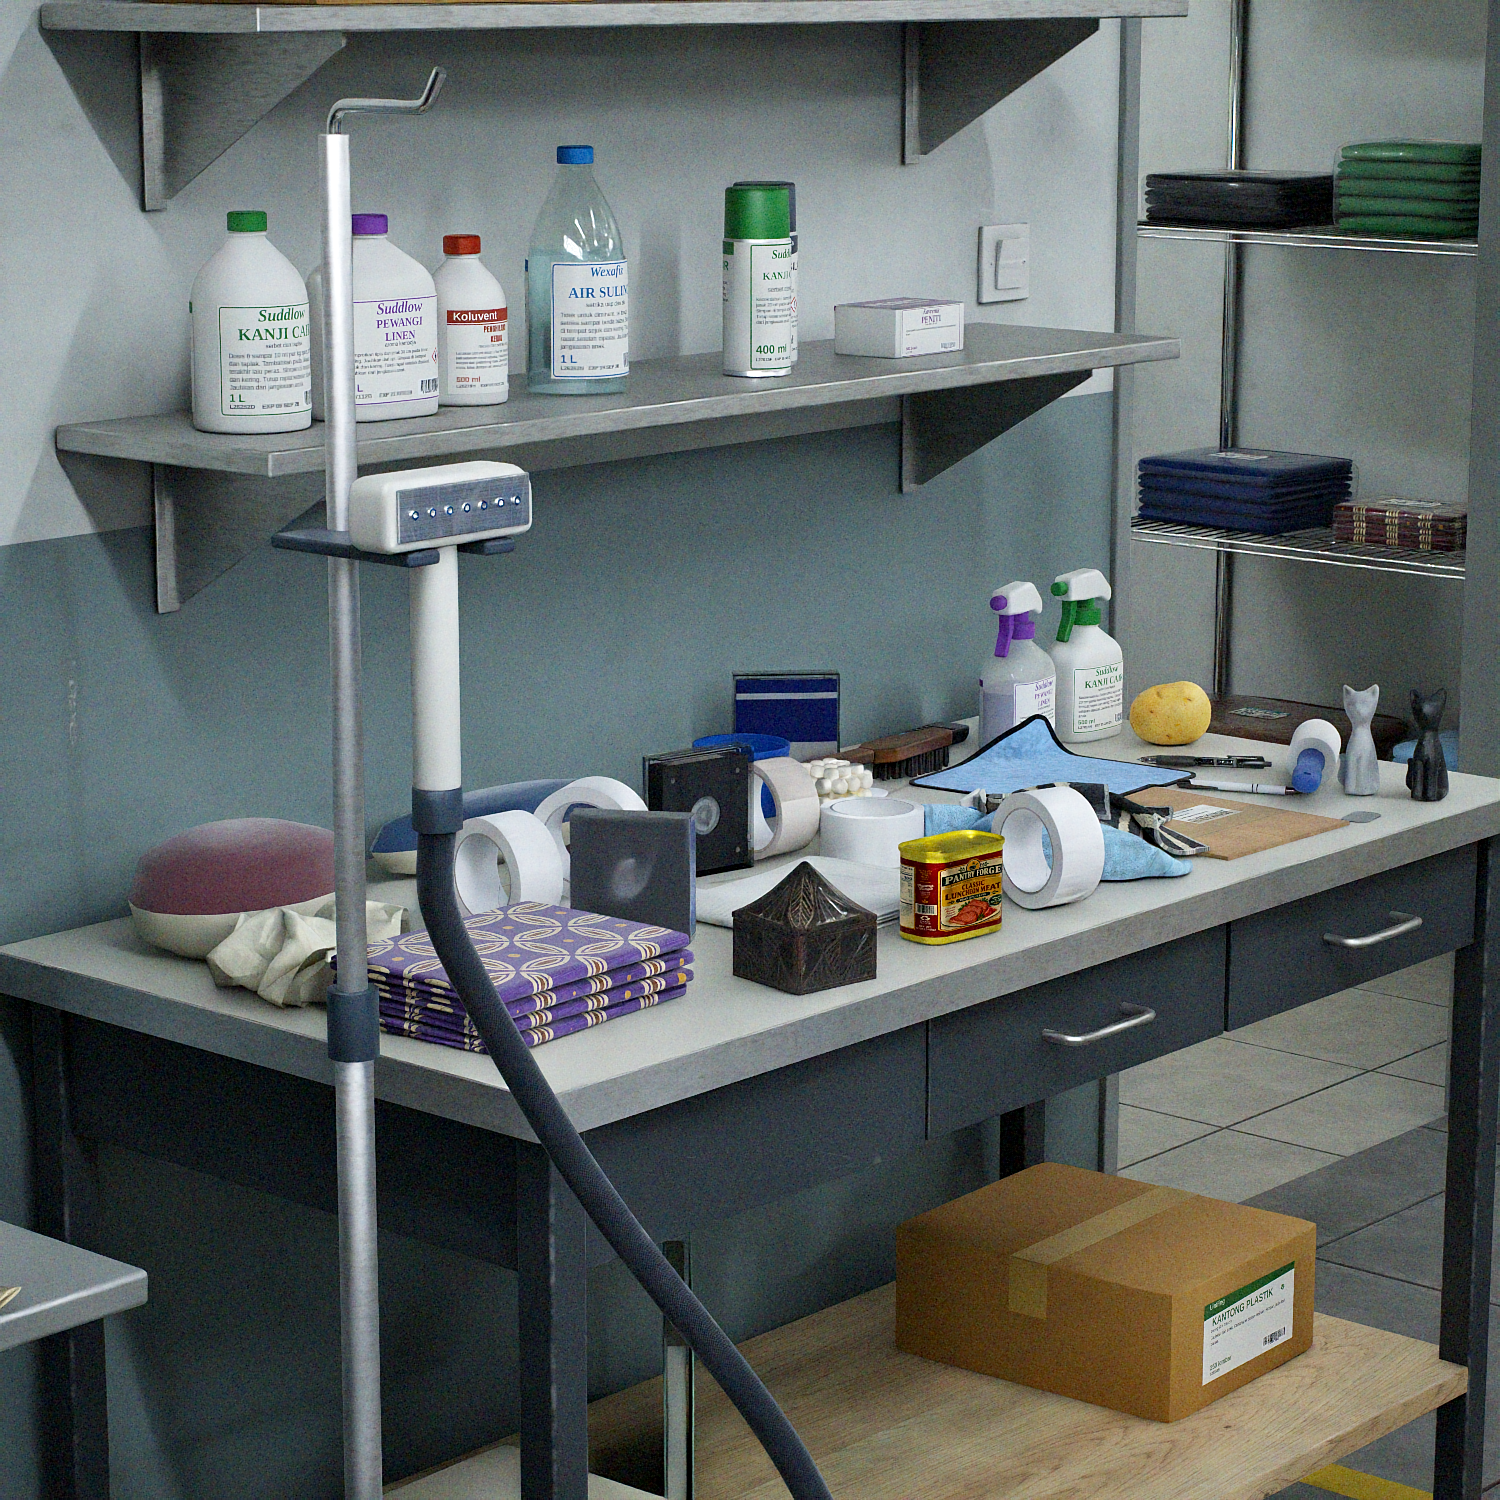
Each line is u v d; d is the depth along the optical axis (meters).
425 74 3.597
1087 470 4.478
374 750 3.667
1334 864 3.704
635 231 3.843
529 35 3.693
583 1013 3.086
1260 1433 3.904
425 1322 3.829
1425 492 7.019
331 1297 3.724
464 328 3.436
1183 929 3.520
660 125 3.849
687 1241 4.120
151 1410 3.566
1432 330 6.957
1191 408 7.335
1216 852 3.675
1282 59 7.079
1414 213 6.566
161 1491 3.589
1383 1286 4.985
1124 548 4.539
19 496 3.305
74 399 3.335
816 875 3.213
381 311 3.321
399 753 3.692
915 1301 4.106
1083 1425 3.924
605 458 3.855
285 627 3.558
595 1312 4.022
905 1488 3.762
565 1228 2.964
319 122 3.505
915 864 3.336
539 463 3.784
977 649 4.365
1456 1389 4.077
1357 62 6.974
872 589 4.206
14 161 3.252
